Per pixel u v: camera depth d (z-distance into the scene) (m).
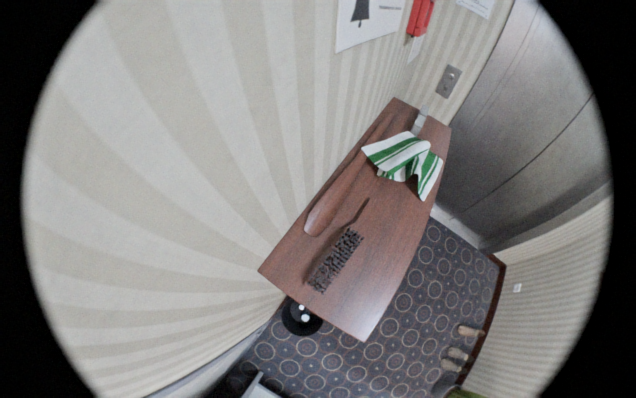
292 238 0.342
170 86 0.058
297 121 0.175
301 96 0.155
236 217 0.174
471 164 0.958
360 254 0.330
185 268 0.134
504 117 0.593
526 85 0.382
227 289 0.240
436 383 0.834
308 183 0.308
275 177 0.201
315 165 0.289
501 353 0.621
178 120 0.073
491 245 1.184
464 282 1.236
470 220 1.295
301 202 0.330
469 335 0.962
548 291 0.526
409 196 0.385
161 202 0.087
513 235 0.943
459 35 0.433
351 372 0.966
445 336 1.039
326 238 0.343
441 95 0.729
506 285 1.042
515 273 1.001
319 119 0.212
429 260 1.344
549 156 0.471
